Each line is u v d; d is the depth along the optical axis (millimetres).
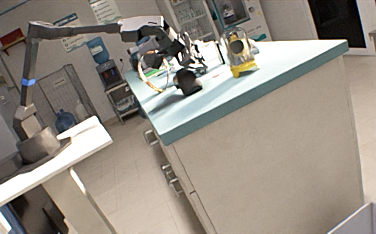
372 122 1733
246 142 687
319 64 688
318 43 776
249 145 692
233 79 776
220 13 4088
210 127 648
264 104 677
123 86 4592
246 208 739
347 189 857
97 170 2974
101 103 4548
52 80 4160
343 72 733
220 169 683
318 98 725
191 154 650
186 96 809
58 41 4114
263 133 696
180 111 697
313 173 785
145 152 2911
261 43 1124
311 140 751
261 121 685
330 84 727
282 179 752
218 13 4091
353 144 813
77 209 842
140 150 3020
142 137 3393
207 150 660
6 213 935
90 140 763
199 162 661
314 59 680
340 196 854
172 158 642
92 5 4135
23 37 3763
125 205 2076
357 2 2624
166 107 785
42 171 677
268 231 788
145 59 2080
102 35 4297
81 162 3445
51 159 739
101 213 936
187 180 668
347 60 2988
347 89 752
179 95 853
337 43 701
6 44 3869
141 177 2414
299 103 709
